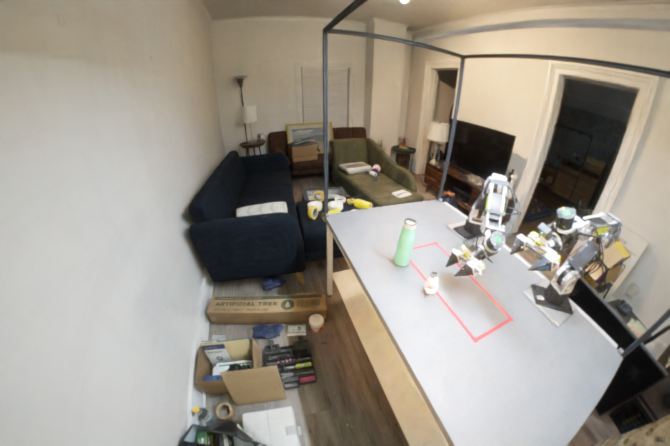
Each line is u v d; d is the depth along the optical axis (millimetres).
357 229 1253
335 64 3303
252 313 1452
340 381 1199
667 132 645
